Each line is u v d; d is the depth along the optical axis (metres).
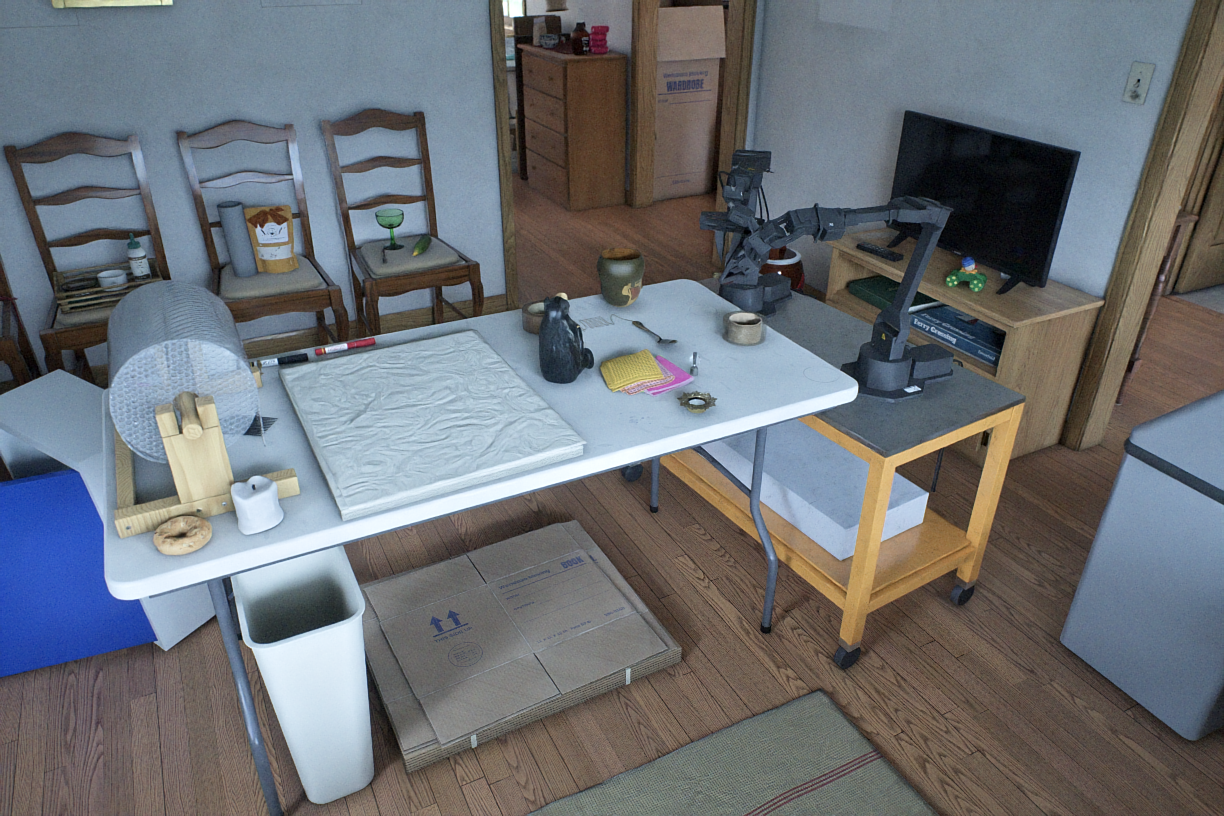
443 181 3.774
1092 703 2.125
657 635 2.230
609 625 2.249
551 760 1.967
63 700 2.108
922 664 2.230
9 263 3.172
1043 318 2.779
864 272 3.576
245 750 1.985
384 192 3.678
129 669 2.194
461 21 3.519
